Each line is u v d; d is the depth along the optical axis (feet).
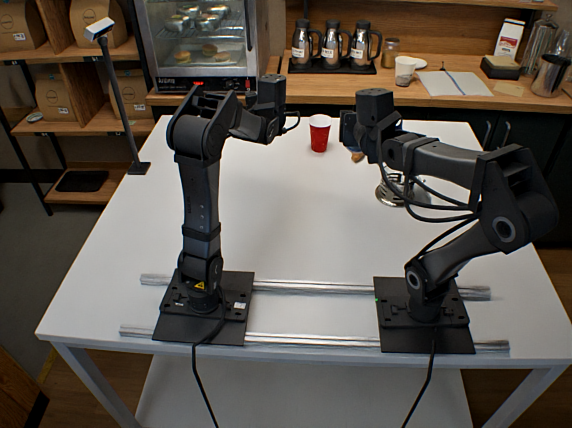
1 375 4.230
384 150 2.402
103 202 7.703
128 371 5.549
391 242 3.380
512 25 5.811
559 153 5.739
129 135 3.887
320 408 4.448
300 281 2.996
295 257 3.264
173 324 2.696
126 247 3.355
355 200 3.793
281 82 2.948
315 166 4.209
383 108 2.397
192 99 2.250
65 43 5.997
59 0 5.735
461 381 4.646
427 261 2.365
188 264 2.520
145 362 5.659
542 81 5.219
